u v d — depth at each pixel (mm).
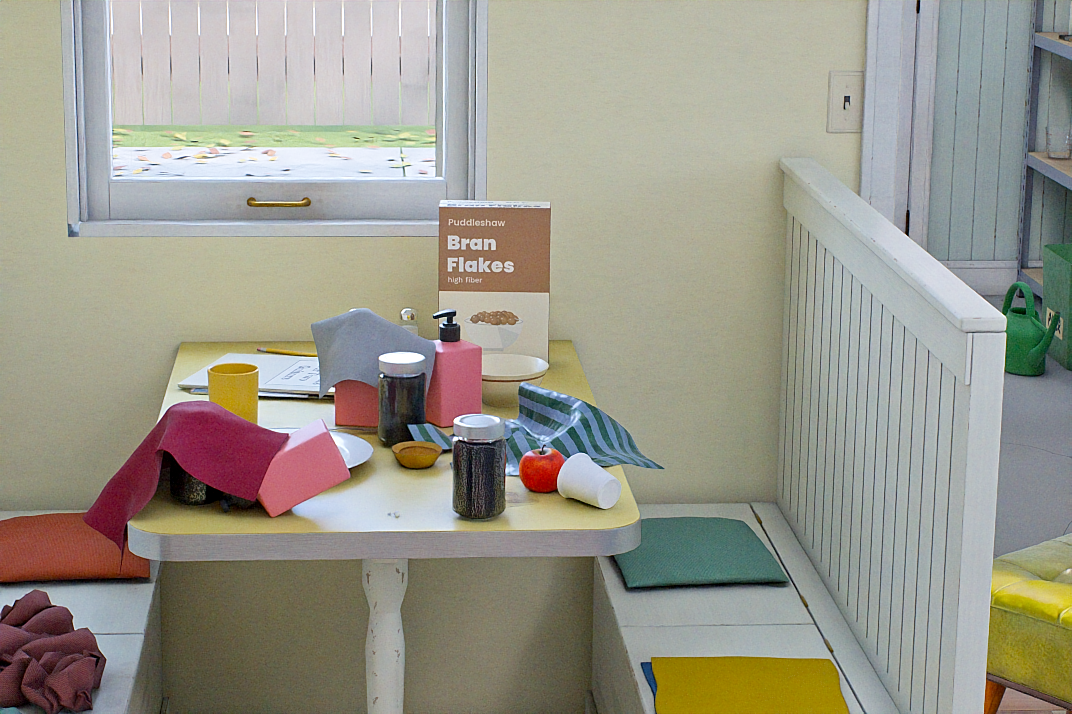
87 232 4362
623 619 3910
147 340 4417
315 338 3878
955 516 3203
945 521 3258
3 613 3702
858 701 3586
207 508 3416
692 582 4052
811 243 4196
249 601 4549
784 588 4071
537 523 3368
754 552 4145
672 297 4476
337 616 4569
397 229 4405
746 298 4487
